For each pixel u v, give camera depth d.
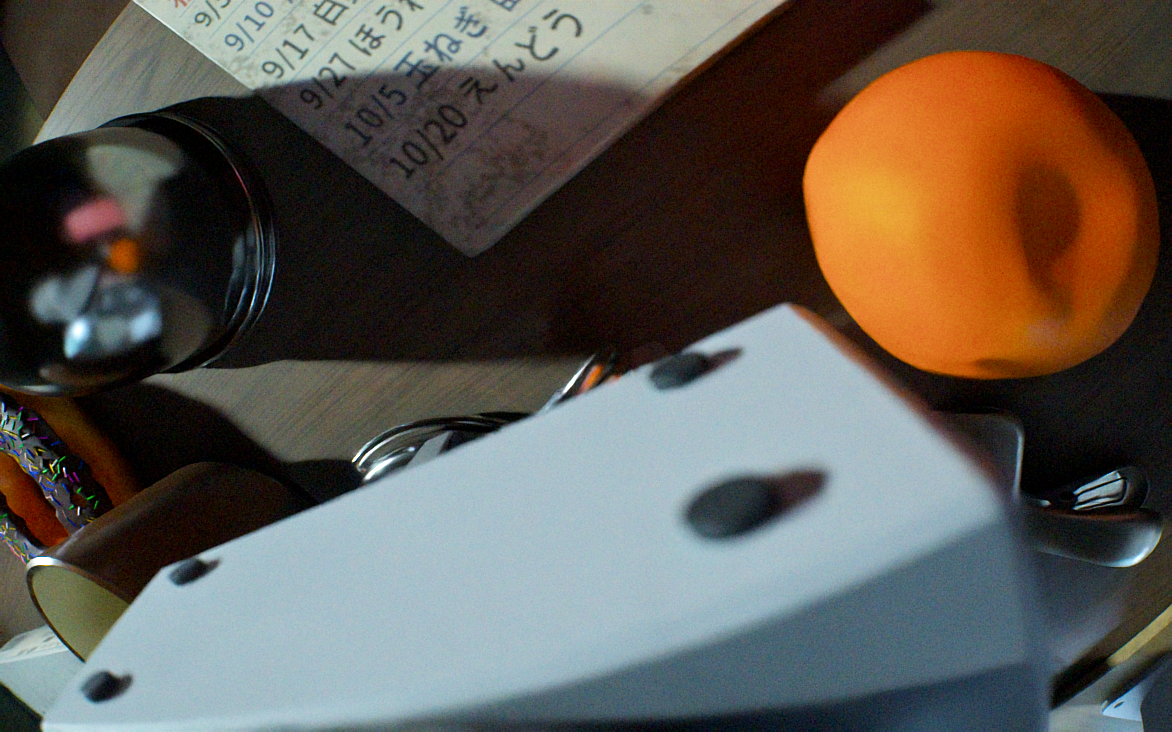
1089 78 0.111
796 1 0.119
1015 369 0.100
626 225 0.147
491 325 0.161
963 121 0.084
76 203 0.112
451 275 0.159
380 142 0.138
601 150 0.137
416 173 0.139
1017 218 0.085
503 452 0.072
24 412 0.173
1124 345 0.132
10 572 0.272
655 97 0.125
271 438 0.187
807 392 0.052
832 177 0.100
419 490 0.073
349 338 0.170
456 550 0.055
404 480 0.078
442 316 0.163
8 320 0.109
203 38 0.135
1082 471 0.146
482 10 0.123
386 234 0.158
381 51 0.130
